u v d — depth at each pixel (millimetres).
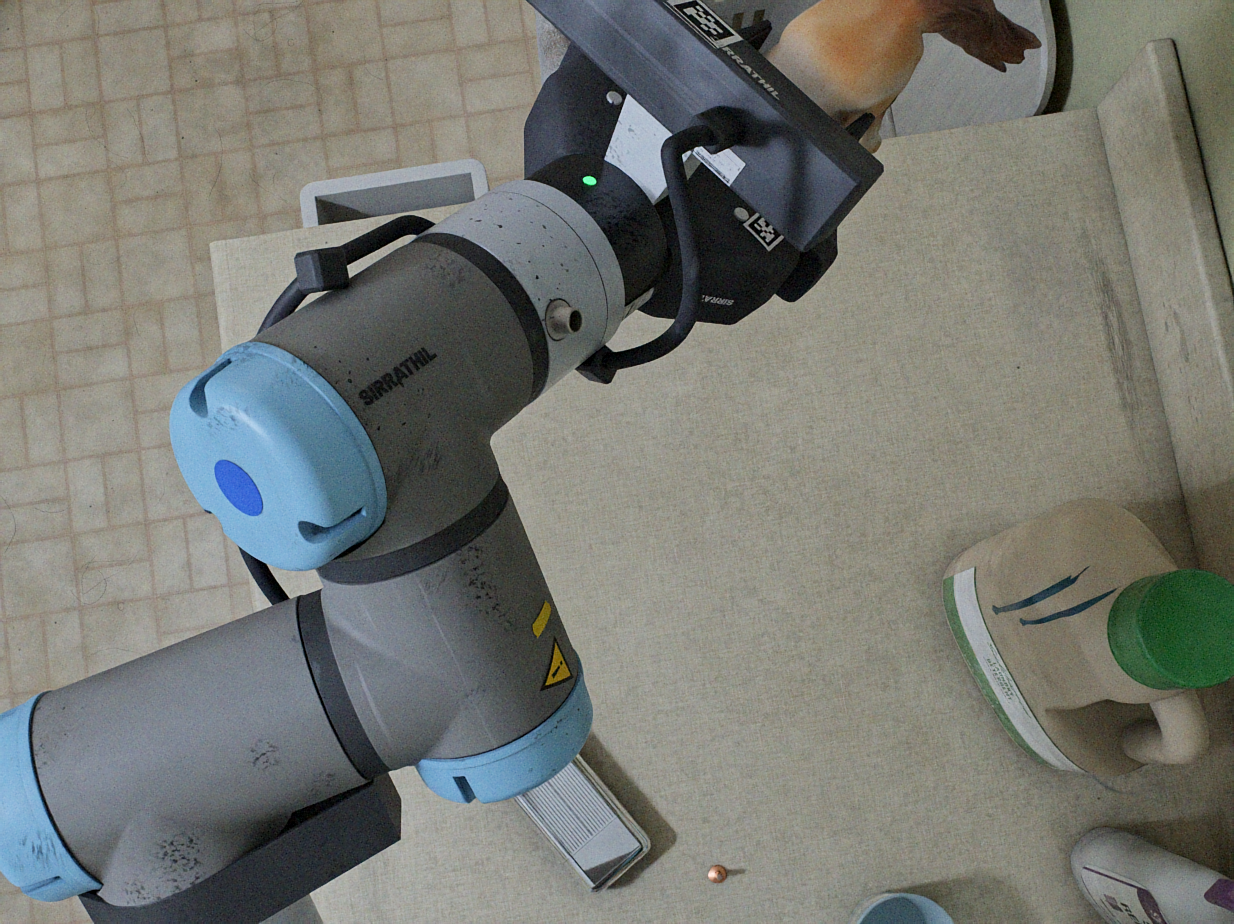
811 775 892
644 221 449
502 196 430
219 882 411
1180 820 888
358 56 1948
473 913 879
